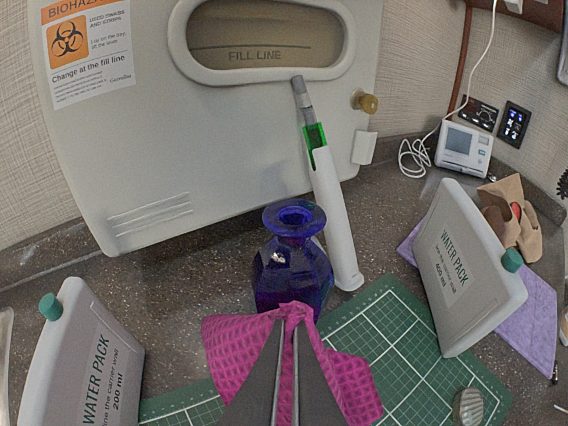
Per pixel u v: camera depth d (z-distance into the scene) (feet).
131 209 0.588
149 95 0.457
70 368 0.260
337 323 0.725
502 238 0.902
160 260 0.911
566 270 1.120
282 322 0.353
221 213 0.777
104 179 0.498
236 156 0.688
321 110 0.750
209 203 0.729
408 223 1.155
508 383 0.439
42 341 0.235
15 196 0.564
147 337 0.642
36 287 0.676
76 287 0.357
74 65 0.308
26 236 0.666
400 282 0.862
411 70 1.405
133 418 0.388
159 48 0.403
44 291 0.674
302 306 0.368
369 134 0.869
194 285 0.831
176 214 0.683
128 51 0.367
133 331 0.648
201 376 0.570
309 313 0.371
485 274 0.470
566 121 0.898
